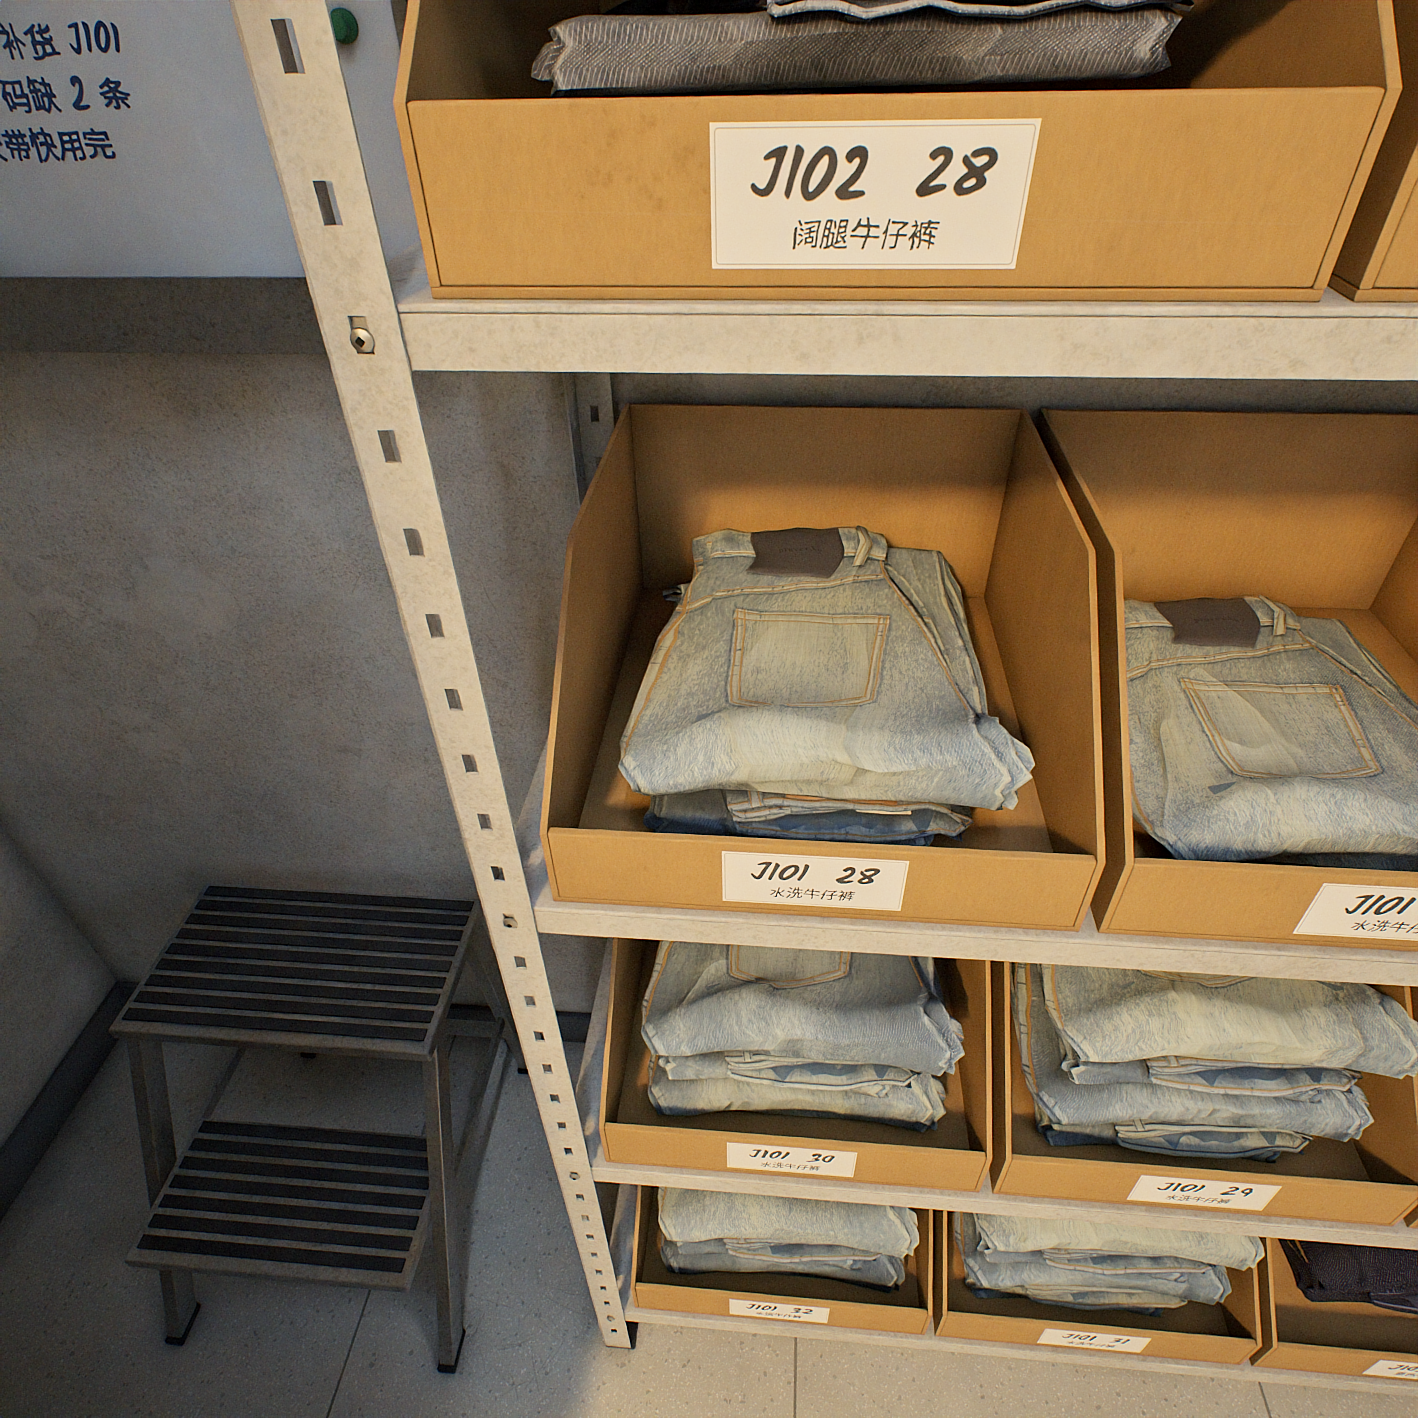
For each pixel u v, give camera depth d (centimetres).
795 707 62.8
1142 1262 104.3
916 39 35.2
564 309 37.6
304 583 101.9
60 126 73.9
